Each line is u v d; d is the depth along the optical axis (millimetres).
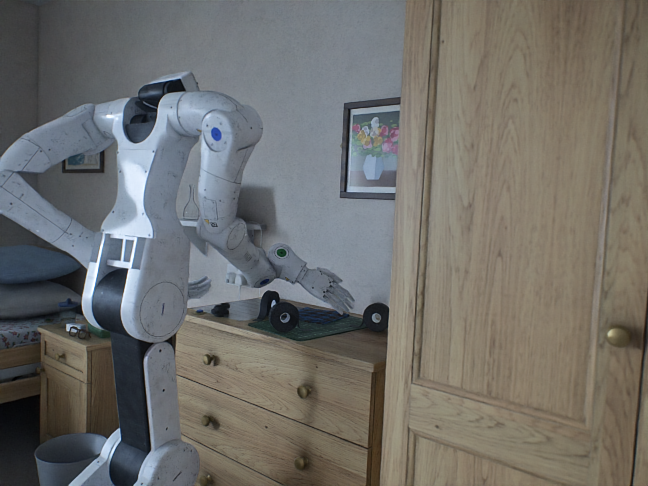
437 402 1002
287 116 2016
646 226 780
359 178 1805
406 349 1041
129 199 1213
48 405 2381
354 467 1290
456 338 983
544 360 884
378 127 1752
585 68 833
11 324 2529
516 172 905
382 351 1344
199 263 2374
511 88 907
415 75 1013
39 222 1253
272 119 2066
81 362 2177
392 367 1062
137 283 1139
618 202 802
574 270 851
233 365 1559
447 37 978
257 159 2124
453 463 993
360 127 1797
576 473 850
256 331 1493
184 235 1233
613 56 808
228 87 2221
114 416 2245
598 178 826
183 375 1714
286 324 1486
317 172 1930
